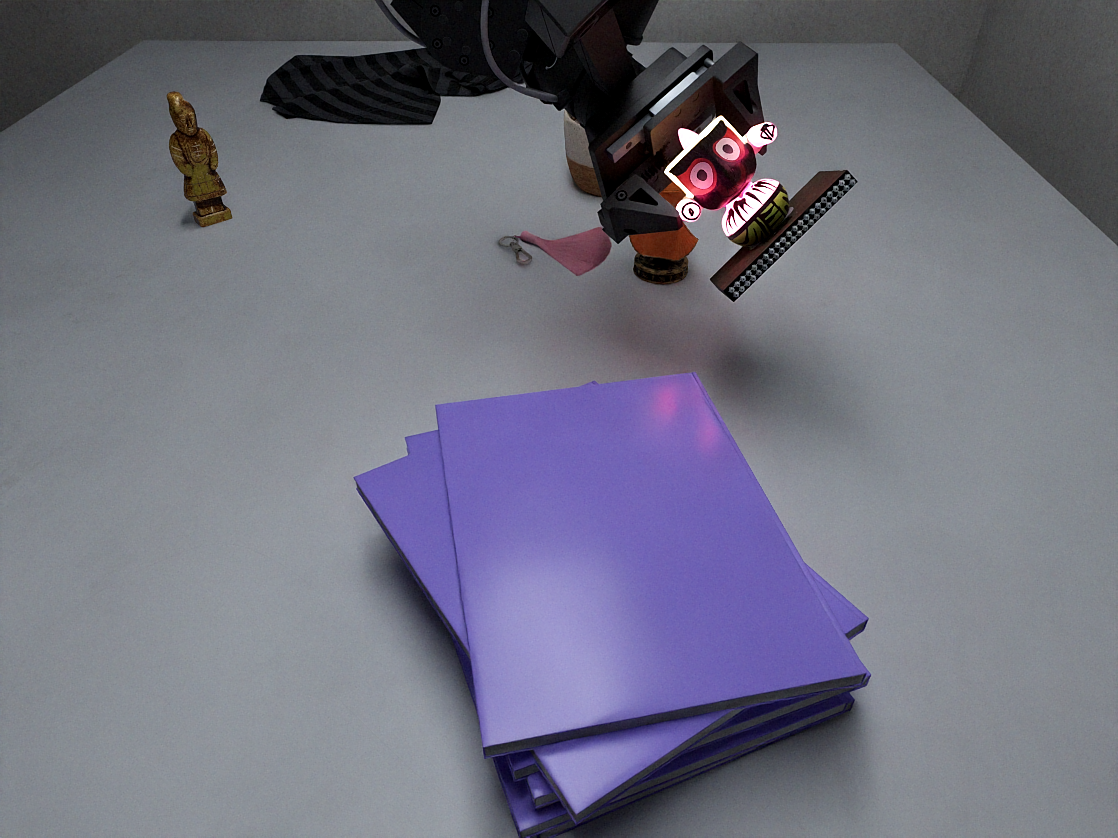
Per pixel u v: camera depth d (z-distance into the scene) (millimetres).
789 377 629
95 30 1527
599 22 502
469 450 467
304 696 416
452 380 627
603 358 649
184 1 1490
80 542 498
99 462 555
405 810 371
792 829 364
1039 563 483
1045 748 393
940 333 676
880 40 1492
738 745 376
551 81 584
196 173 803
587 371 635
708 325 686
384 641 442
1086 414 592
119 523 510
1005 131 1378
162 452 562
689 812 370
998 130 1402
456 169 948
